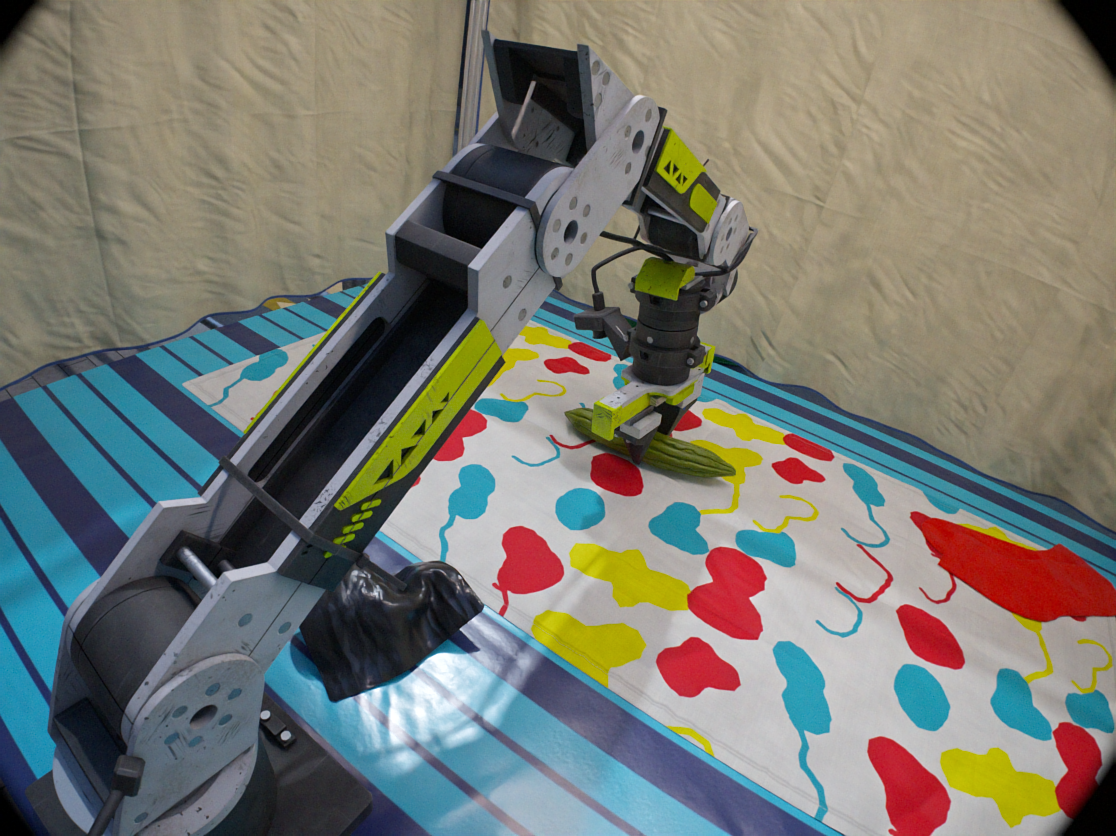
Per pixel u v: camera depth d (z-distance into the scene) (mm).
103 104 509
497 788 327
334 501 224
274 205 752
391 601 381
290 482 271
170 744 199
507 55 255
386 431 233
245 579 205
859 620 478
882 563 543
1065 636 487
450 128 953
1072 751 379
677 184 342
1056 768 367
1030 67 530
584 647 419
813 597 494
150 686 189
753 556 527
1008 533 615
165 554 230
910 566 544
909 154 645
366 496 235
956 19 555
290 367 673
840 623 472
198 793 229
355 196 847
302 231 785
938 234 651
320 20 668
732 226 464
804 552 541
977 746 383
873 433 762
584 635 428
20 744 283
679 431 688
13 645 334
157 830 209
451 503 524
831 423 766
